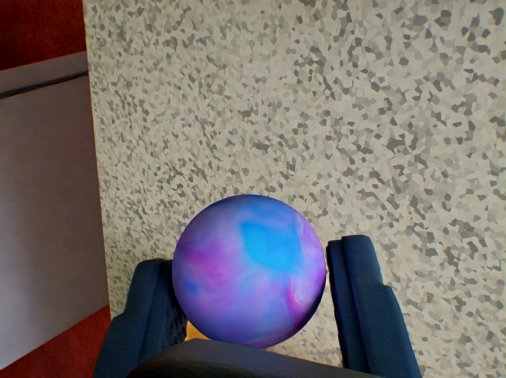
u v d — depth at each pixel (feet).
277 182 0.901
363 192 0.808
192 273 0.422
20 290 3.103
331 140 0.810
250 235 0.416
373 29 0.713
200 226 0.435
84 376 7.551
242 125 0.904
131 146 1.098
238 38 0.848
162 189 1.086
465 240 0.738
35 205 3.320
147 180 1.105
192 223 0.448
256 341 0.429
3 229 3.167
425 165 0.735
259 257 0.410
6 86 3.481
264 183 0.919
